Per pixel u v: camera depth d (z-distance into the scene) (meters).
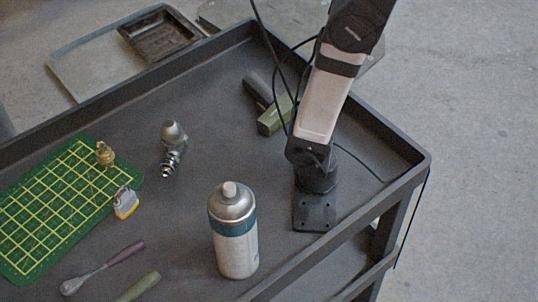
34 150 1.013
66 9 2.635
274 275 0.809
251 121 1.055
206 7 2.608
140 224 0.921
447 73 2.329
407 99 2.242
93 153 1.011
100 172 0.984
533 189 1.966
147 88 1.099
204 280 0.857
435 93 2.260
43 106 2.252
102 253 0.889
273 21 2.537
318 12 2.571
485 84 2.286
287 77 1.126
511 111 2.193
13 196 0.956
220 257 0.815
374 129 1.018
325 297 1.173
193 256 0.883
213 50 1.152
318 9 2.585
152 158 1.005
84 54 2.433
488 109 2.202
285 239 0.899
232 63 1.154
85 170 0.987
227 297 0.840
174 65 1.107
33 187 0.967
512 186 1.975
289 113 1.029
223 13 2.578
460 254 1.815
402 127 2.152
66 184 0.970
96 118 1.061
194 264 0.874
